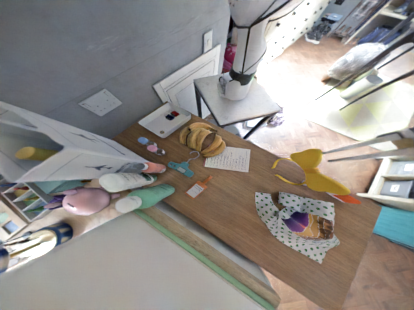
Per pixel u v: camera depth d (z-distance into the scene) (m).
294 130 1.322
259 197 0.380
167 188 0.342
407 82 1.616
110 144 0.343
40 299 0.115
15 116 0.227
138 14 0.345
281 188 0.401
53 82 0.320
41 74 0.296
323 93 1.388
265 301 0.269
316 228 0.299
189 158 0.435
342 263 0.331
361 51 1.208
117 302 0.141
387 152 0.159
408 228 0.752
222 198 0.387
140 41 0.395
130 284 0.165
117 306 0.138
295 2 0.256
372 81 1.305
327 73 1.508
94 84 0.389
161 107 0.472
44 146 0.271
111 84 0.428
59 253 0.154
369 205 0.385
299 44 1.896
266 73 1.646
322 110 1.419
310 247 0.340
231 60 1.011
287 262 0.330
